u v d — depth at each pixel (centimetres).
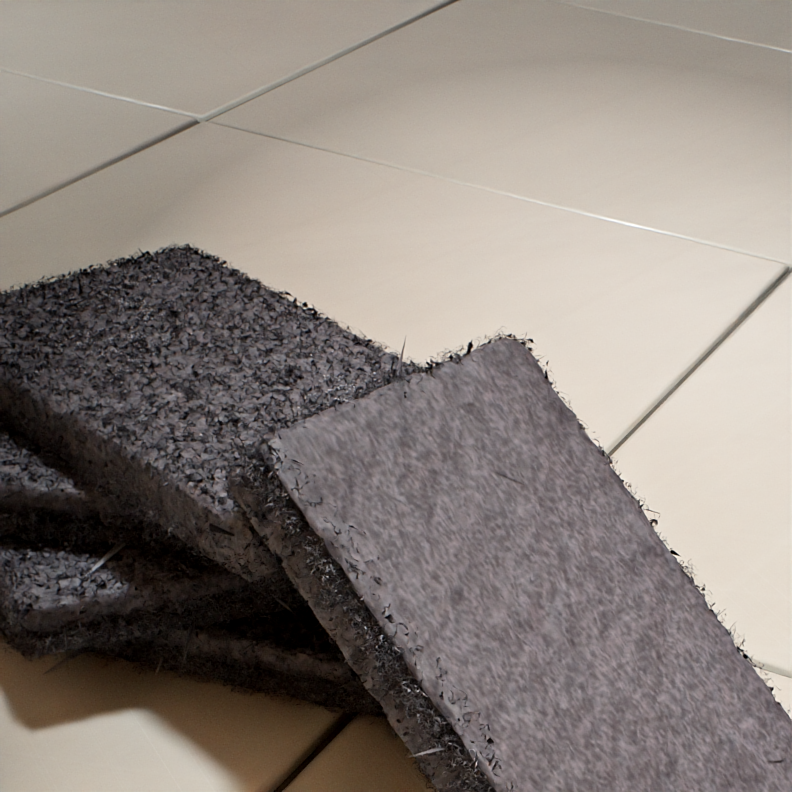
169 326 53.2
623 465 65.0
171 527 47.2
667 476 64.7
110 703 51.4
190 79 93.9
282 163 85.6
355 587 42.8
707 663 47.3
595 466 48.1
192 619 51.0
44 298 53.8
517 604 45.0
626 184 87.3
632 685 45.8
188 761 49.6
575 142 91.4
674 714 46.1
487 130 91.7
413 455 45.2
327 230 79.7
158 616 50.6
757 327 75.4
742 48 106.4
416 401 46.0
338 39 101.3
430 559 44.2
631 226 83.0
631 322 74.7
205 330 53.2
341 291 74.7
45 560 50.0
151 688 52.1
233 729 50.9
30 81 91.7
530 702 43.9
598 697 45.1
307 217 80.7
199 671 52.3
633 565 47.3
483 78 98.2
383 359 52.7
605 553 47.1
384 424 45.2
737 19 111.2
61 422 48.9
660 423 67.8
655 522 48.6
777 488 64.6
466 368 47.3
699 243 82.1
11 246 75.5
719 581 59.3
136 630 50.4
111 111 89.2
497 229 81.4
